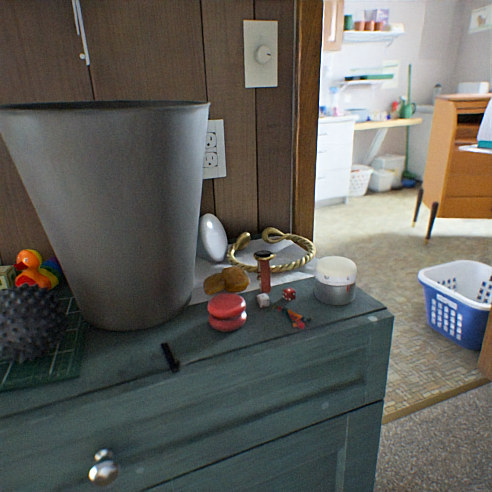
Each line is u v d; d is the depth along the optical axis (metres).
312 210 0.931
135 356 0.503
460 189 2.710
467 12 4.458
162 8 0.680
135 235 0.492
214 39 0.728
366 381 0.606
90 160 0.438
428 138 4.482
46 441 0.429
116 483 0.485
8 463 0.429
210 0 0.704
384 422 1.442
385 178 4.310
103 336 0.546
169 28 0.694
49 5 0.621
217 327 0.541
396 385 1.616
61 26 0.635
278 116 0.826
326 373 0.567
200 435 0.520
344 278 0.581
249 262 0.754
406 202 3.985
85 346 0.523
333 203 4.025
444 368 1.703
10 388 0.454
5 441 0.411
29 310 0.460
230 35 0.736
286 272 0.709
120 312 0.536
